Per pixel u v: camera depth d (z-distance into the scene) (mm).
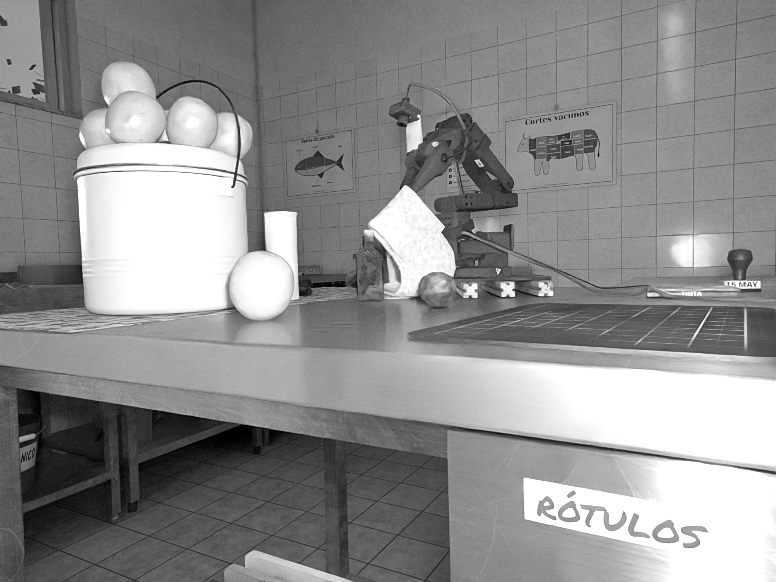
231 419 426
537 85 2788
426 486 2300
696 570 251
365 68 3286
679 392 243
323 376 342
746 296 672
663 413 247
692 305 569
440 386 301
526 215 2851
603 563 271
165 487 2374
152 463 2673
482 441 299
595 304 578
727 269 2426
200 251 635
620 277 2643
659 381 247
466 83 2975
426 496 2202
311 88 3492
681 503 253
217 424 2539
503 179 890
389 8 3183
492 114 2912
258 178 3728
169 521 2054
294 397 354
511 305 630
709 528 247
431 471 2463
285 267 510
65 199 2585
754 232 2370
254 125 3695
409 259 759
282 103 3617
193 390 403
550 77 2754
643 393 250
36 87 4637
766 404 228
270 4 3619
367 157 3314
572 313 489
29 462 1870
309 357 346
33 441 1879
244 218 709
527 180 2834
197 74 3271
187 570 1719
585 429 264
